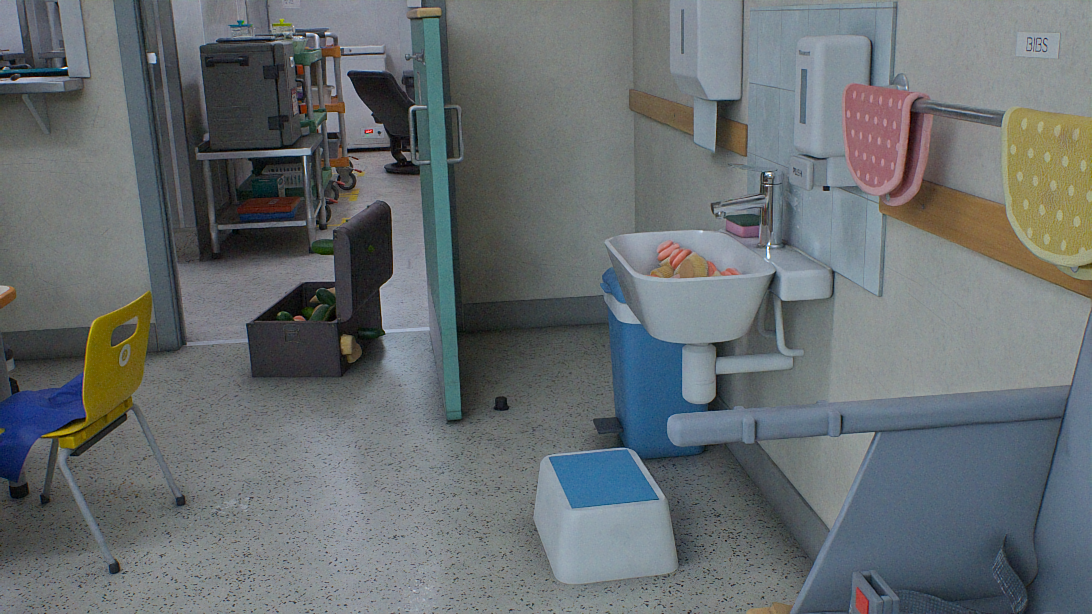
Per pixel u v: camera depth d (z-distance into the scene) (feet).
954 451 3.035
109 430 7.614
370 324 12.163
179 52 16.185
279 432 9.589
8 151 11.400
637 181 12.103
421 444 9.210
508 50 11.732
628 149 12.168
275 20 30.660
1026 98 4.290
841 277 6.322
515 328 12.529
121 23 11.167
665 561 6.952
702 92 8.061
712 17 7.826
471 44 11.671
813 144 5.719
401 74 31.451
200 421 9.921
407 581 6.971
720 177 8.741
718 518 7.690
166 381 11.076
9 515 8.121
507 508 7.958
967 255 4.835
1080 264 3.450
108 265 11.827
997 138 4.523
